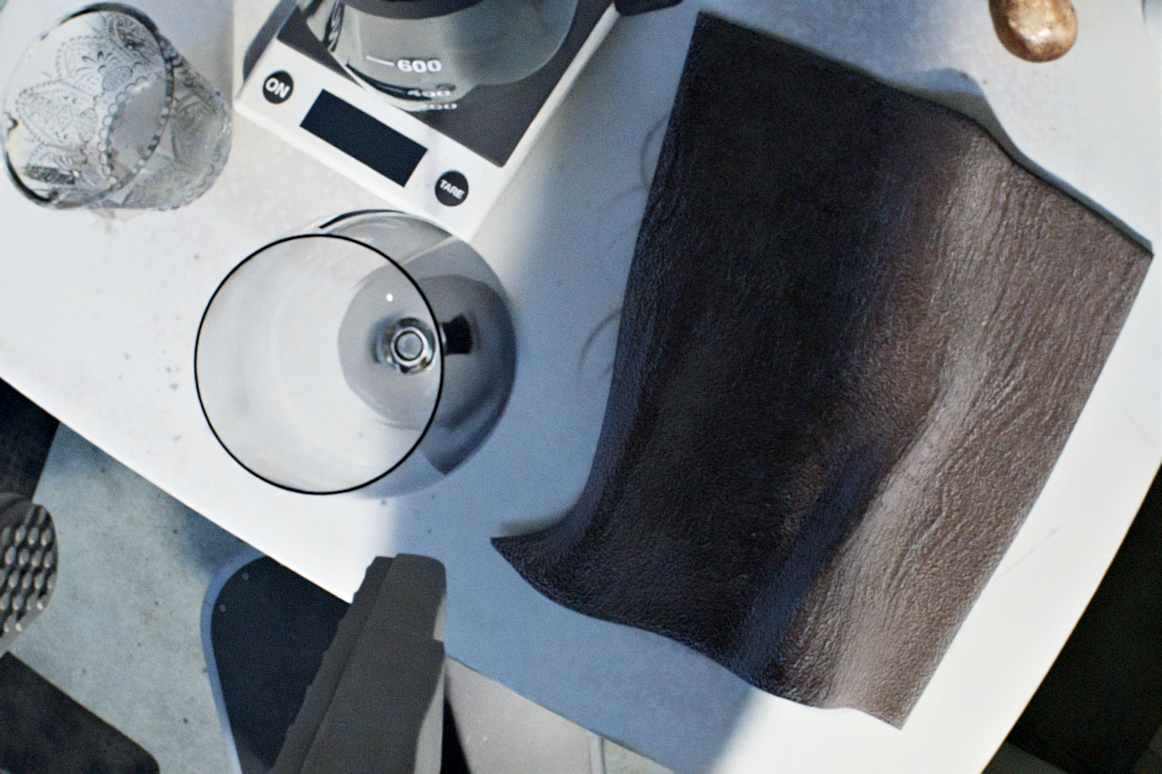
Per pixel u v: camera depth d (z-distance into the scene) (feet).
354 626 0.394
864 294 1.367
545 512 1.437
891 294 1.345
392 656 0.370
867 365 1.376
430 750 0.360
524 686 1.459
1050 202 1.390
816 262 1.395
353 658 0.365
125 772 4.483
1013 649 1.469
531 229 1.402
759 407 1.412
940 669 1.469
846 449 1.394
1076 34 1.296
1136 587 4.514
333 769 0.296
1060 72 1.390
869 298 1.362
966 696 1.474
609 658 1.457
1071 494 1.448
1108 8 1.380
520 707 3.659
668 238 1.358
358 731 0.319
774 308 1.398
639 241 1.388
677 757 1.473
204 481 1.426
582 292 1.411
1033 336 1.409
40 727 4.460
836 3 1.379
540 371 1.420
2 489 4.348
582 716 1.465
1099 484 1.448
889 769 1.482
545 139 1.392
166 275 1.399
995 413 1.417
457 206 1.327
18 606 0.439
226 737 3.661
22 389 1.411
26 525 0.453
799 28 1.382
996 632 1.465
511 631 1.452
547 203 1.400
